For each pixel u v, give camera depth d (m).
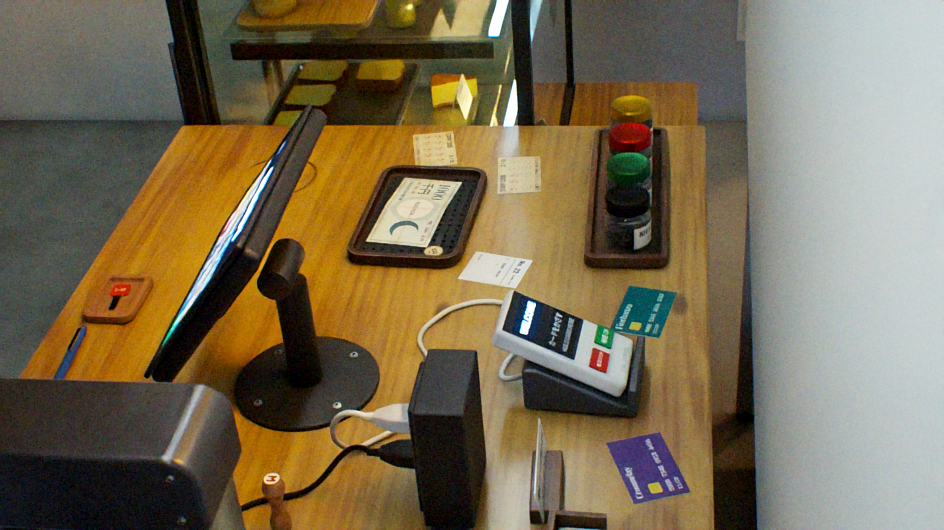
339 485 1.248
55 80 3.868
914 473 0.388
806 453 0.762
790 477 0.881
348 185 1.711
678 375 1.345
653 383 1.337
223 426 0.761
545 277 1.506
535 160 1.728
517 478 1.238
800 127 0.888
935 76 0.373
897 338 0.429
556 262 1.530
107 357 1.442
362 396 1.344
